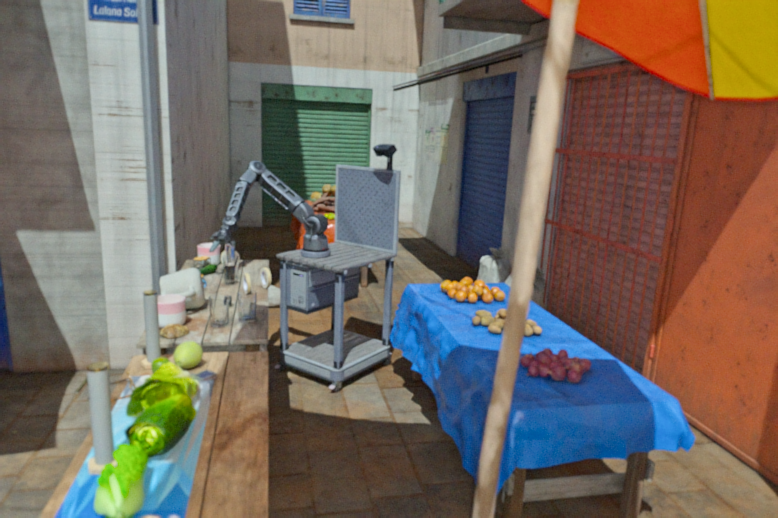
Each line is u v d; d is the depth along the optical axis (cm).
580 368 247.5
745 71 155.6
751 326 305.9
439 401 307.2
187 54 449.6
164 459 162.0
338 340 365.4
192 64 478.8
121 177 366.3
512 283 109.9
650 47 170.7
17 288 369.3
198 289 274.6
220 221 743.1
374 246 409.5
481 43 678.2
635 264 397.9
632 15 161.4
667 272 368.6
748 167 307.3
